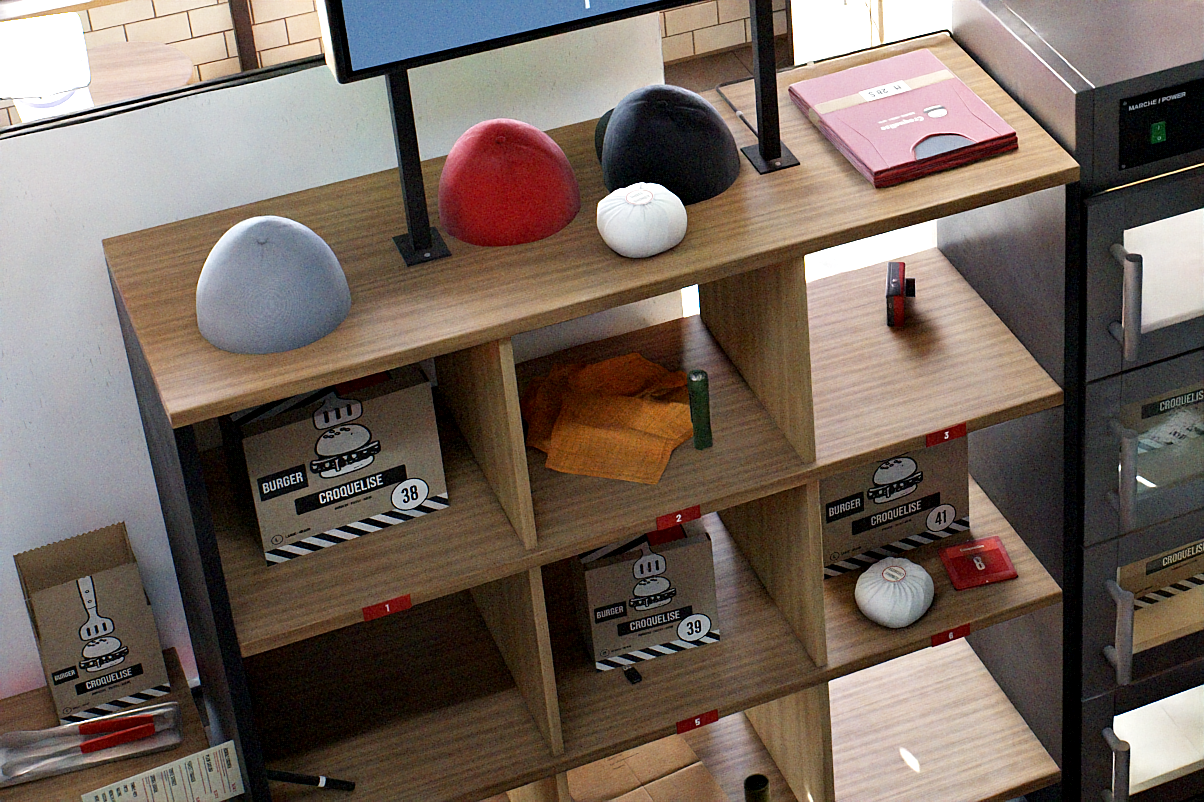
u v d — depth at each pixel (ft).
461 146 11.726
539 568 11.907
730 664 13.028
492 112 12.530
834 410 12.691
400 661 13.062
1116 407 13.030
